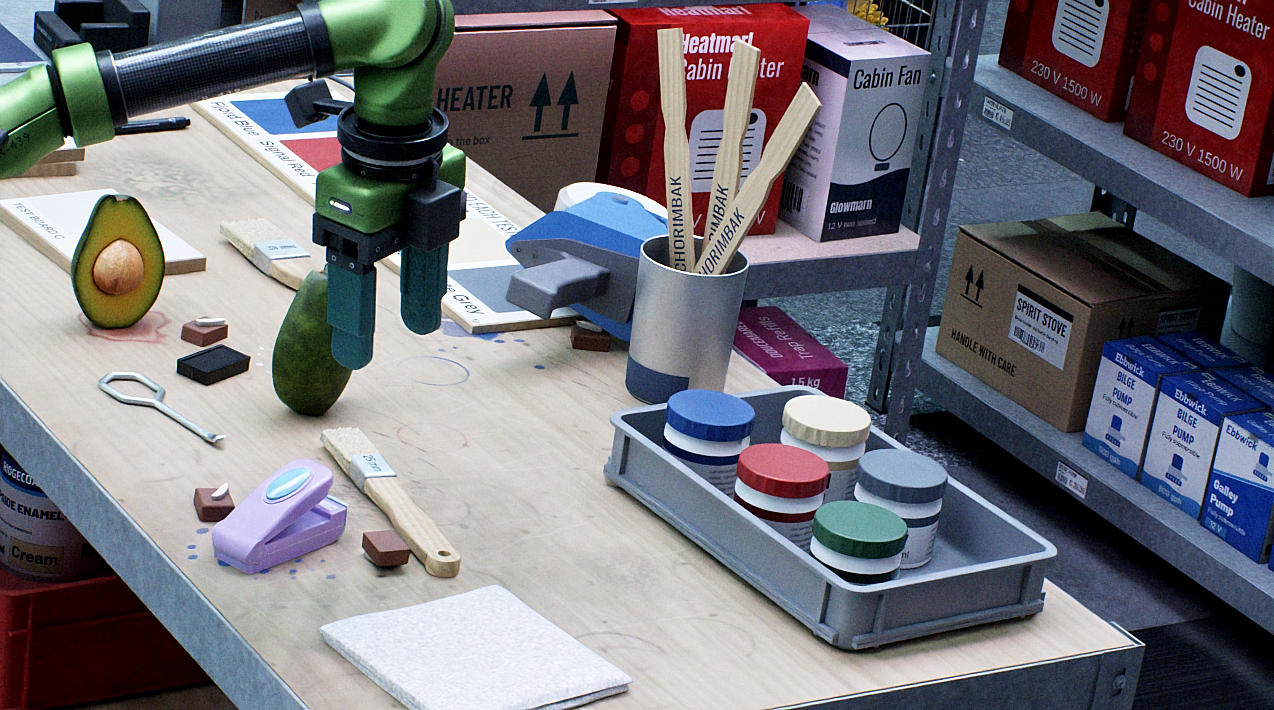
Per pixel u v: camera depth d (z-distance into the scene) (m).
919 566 2.341
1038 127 4.572
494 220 2.851
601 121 3.885
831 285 4.098
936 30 4.743
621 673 2.114
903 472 2.325
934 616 2.241
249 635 2.113
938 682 2.192
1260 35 4.317
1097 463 4.579
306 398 2.420
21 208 2.707
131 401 2.411
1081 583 4.496
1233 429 4.362
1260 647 4.392
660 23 3.917
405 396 2.498
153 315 2.573
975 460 4.834
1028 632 2.278
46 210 2.712
